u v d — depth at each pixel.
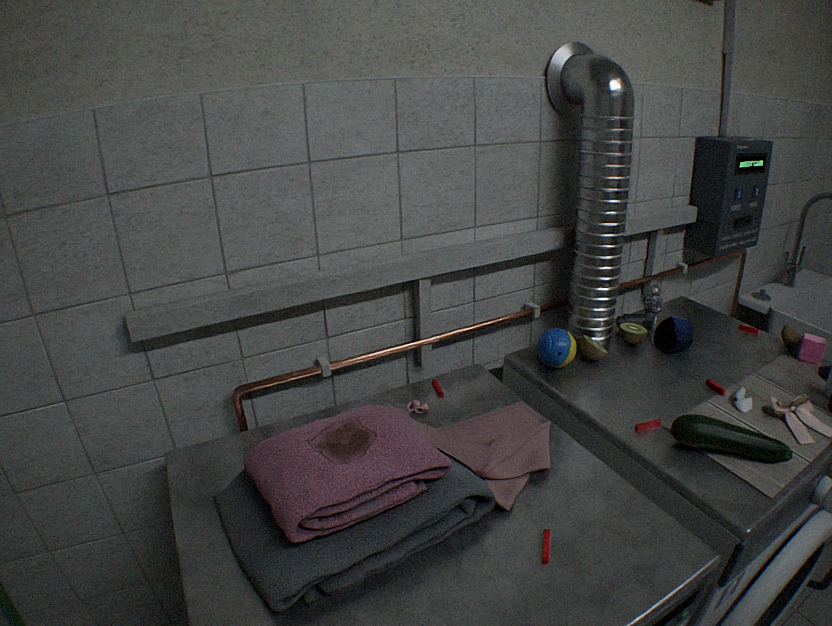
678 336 0.965
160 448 0.823
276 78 0.710
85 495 0.784
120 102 0.617
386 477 0.561
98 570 0.843
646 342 1.041
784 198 1.494
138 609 0.916
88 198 0.643
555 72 0.896
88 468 0.772
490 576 0.549
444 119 0.849
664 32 1.010
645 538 0.577
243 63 0.680
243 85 0.692
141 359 0.758
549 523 0.618
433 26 0.784
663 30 1.006
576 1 0.883
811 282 1.596
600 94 0.834
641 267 1.230
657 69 1.037
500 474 0.692
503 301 1.054
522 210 0.993
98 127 0.615
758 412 0.780
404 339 0.975
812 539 0.722
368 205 0.845
